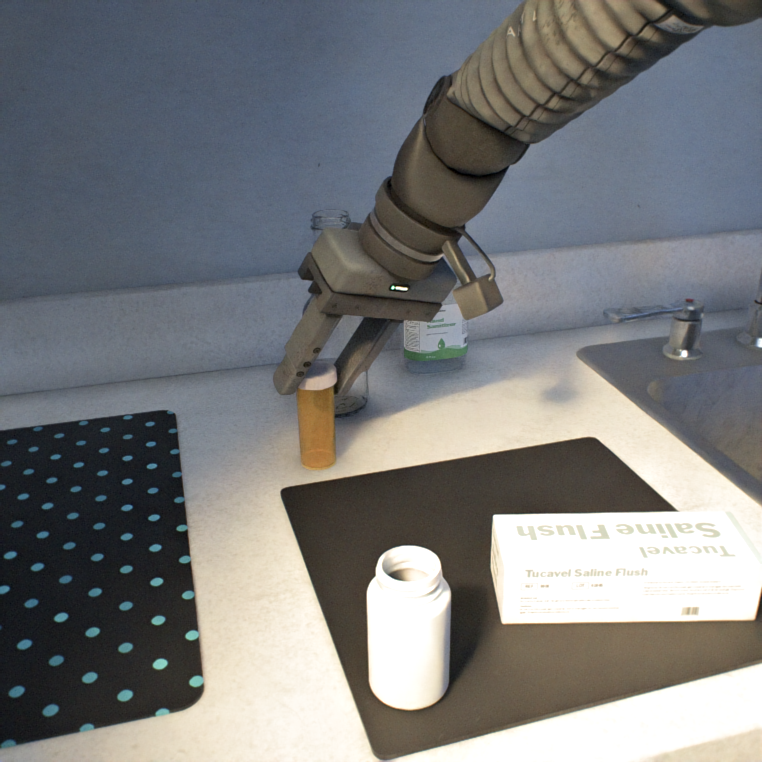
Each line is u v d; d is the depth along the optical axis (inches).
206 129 33.88
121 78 32.34
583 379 35.60
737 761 19.11
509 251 39.50
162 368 36.32
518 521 22.79
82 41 31.51
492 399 34.01
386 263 24.11
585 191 39.27
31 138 32.38
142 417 32.85
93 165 33.34
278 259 36.80
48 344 34.65
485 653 20.79
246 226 35.86
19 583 23.66
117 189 33.93
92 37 31.54
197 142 33.99
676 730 18.73
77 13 31.10
